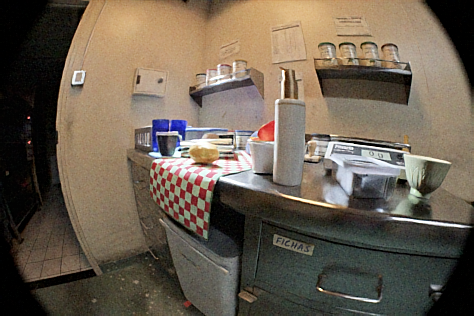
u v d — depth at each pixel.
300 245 0.237
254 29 0.851
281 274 0.264
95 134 0.690
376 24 0.358
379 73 0.391
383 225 0.128
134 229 0.932
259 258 0.297
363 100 0.541
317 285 0.186
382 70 0.362
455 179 0.196
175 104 1.111
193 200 0.345
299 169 0.269
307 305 0.219
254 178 0.318
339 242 0.192
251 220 0.302
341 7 0.449
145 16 0.707
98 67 0.600
